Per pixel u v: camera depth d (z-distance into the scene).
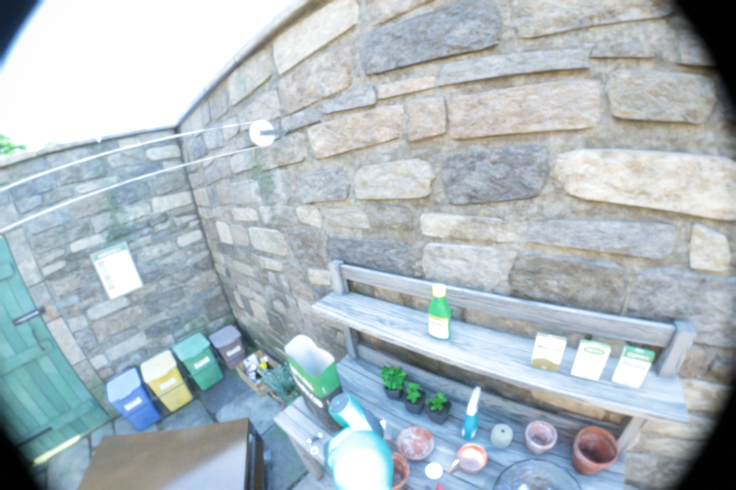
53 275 1.504
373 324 0.975
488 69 0.577
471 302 0.812
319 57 0.900
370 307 1.088
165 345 2.303
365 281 1.106
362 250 1.125
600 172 0.497
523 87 0.548
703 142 0.322
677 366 0.417
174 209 2.288
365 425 0.626
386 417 0.995
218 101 1.485
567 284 0.634
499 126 0.621
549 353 0.596
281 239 1.527
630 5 0.314
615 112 0.431
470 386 1.006
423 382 1.113
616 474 0.522
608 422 0.641
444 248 0.868
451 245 0.851
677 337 0.411
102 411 1.775
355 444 0.381
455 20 0.571
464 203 0.767
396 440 0.887
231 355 2.496
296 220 1.371
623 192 0.476
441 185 0.802
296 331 1.878
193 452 1.224
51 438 1.357
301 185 1.225
